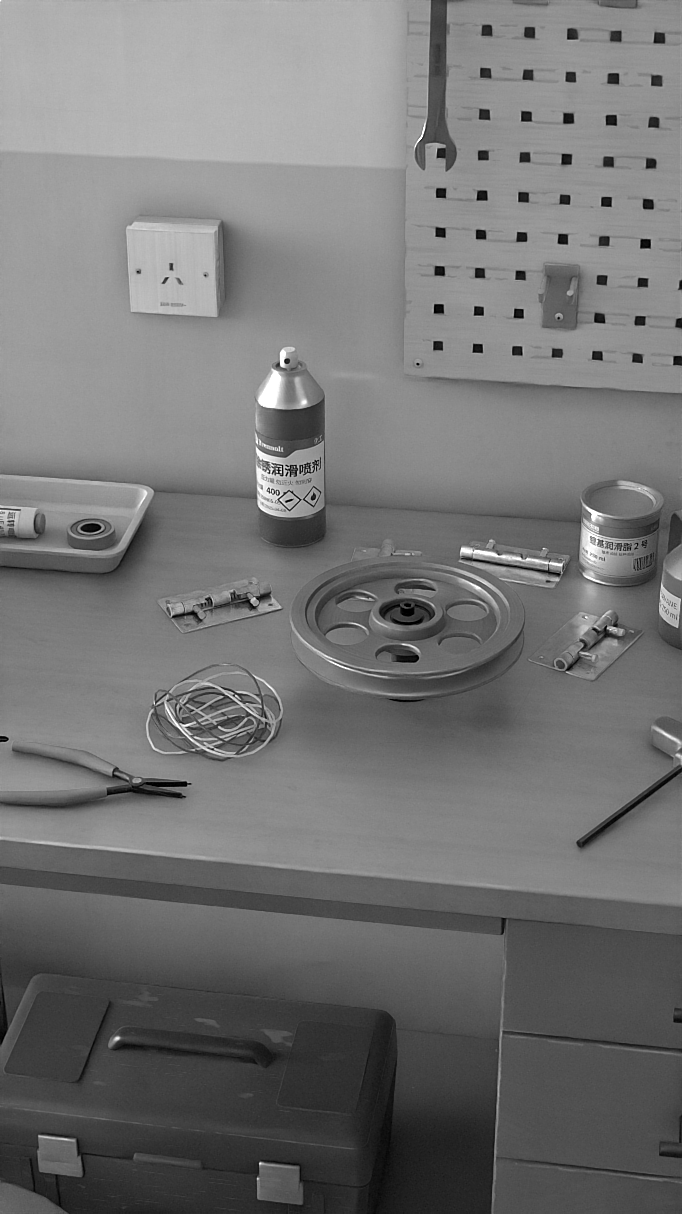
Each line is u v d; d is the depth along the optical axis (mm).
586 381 1964
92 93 1925
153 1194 2053
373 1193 2062
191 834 1601
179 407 2074
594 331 1937
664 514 2042
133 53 1899
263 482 1980
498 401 2012
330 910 1631
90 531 2022
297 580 1950
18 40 1911
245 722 1724
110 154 1952
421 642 1725
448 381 2010
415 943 2365
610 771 1672
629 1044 1641
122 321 2037
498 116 1851
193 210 1966
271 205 1950
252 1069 2063
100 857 1592
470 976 2376
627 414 1995
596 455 2022
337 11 1848
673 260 1890
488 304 1942
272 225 1960
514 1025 1645
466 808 1629
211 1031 2112
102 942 2444
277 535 1998
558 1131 1694
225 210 1961
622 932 1581
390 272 1964
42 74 1923
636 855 1574
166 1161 2016
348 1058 2073
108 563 1949
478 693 1775
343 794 1646
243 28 1870
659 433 2000
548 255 1908
